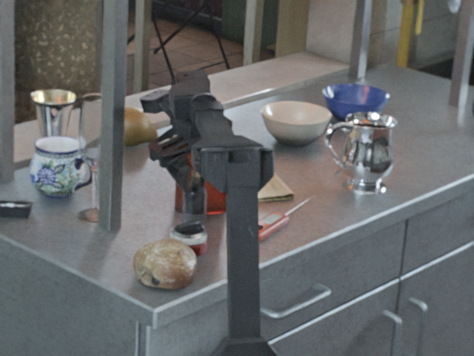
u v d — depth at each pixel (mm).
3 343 2237
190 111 1972
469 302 2742
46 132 2372
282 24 3667
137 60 5768
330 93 2823
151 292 1988
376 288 2452
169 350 2028
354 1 3167
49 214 2244
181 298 1977
